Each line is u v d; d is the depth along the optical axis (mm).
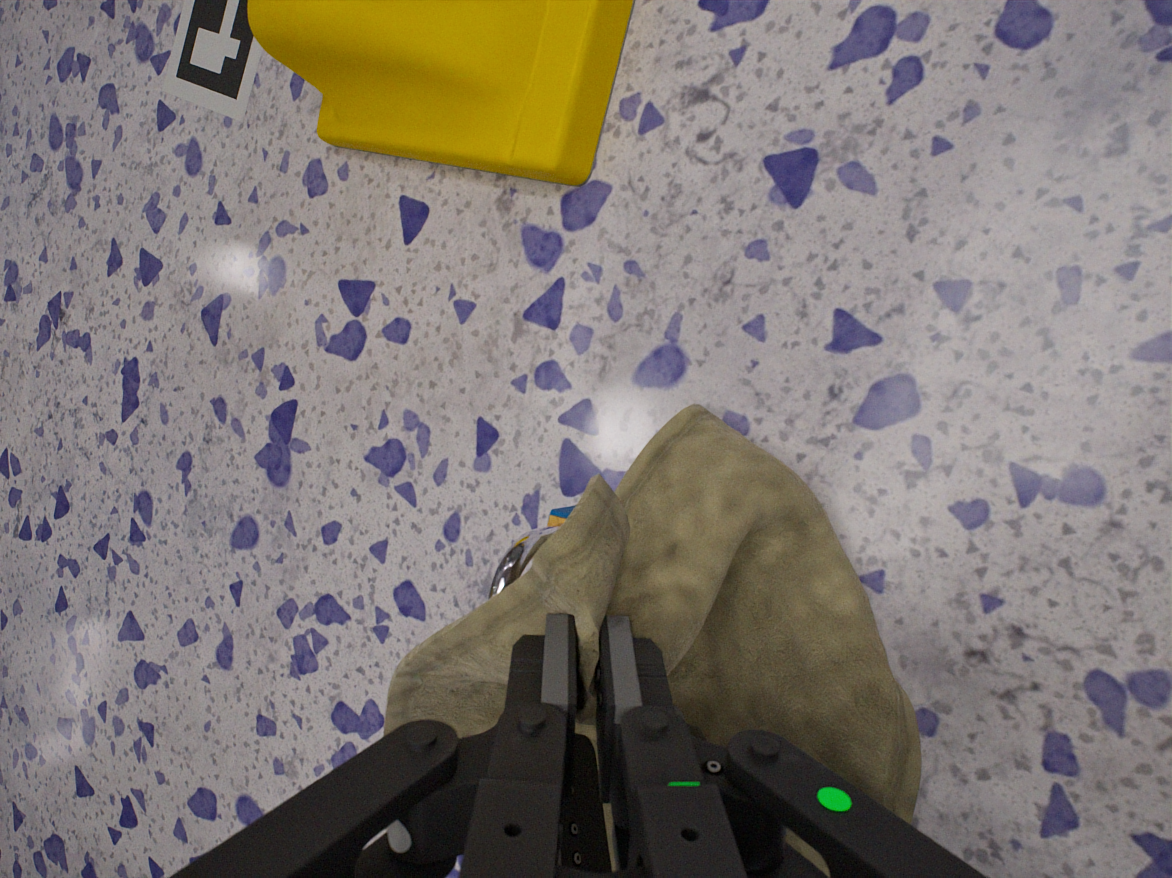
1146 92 176
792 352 216
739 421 223
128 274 373
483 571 269
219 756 342
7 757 435
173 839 359
